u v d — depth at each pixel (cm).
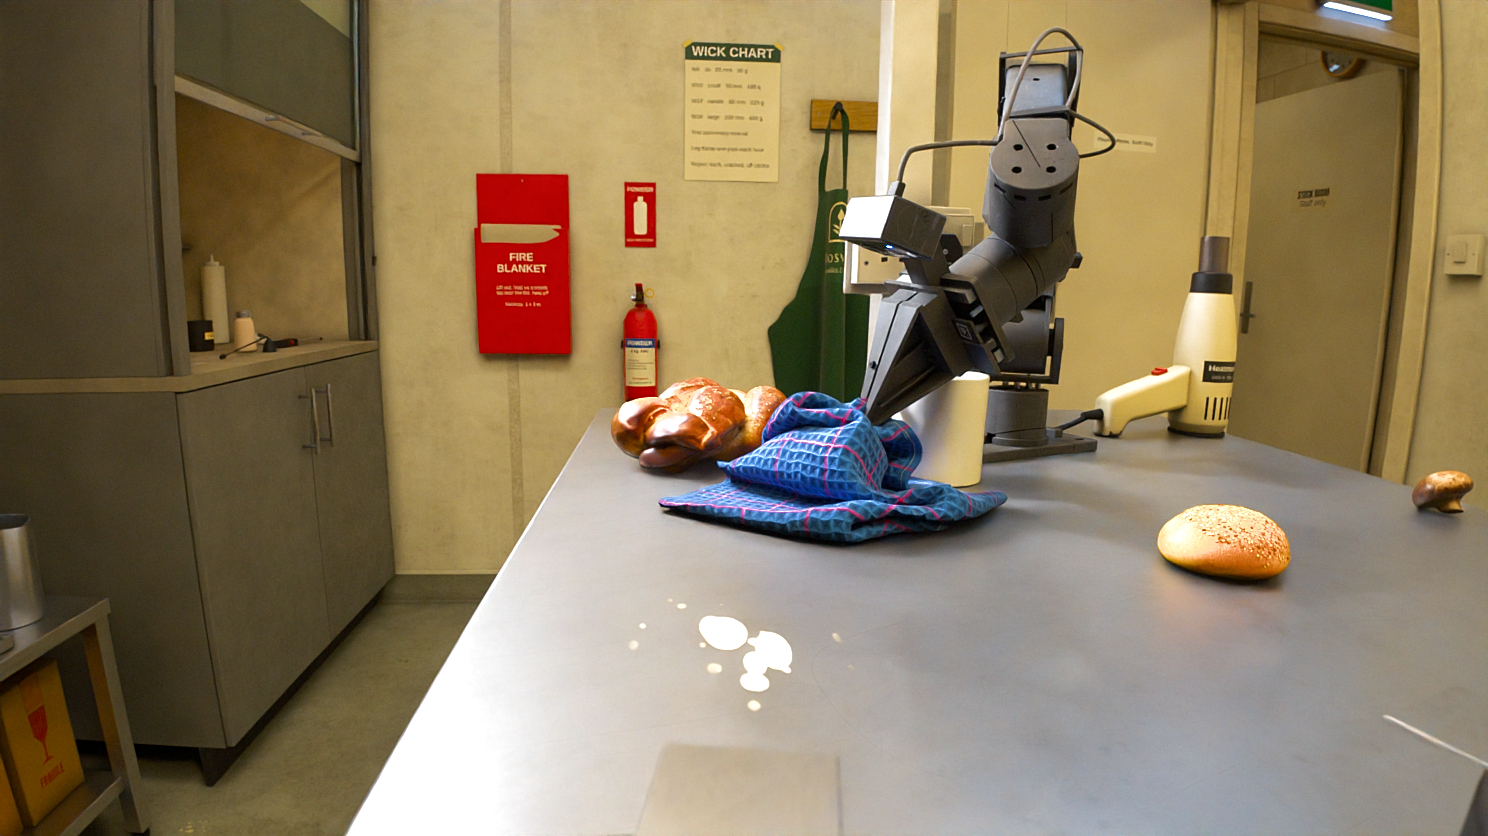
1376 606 39.4
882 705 30.4
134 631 151.0
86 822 125.0
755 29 238.2
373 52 231.3
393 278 245.3
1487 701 10.1
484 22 232.1
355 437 229.1
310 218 236.3
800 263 253.3
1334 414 313.5
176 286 139.4
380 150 237.3
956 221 94.4
